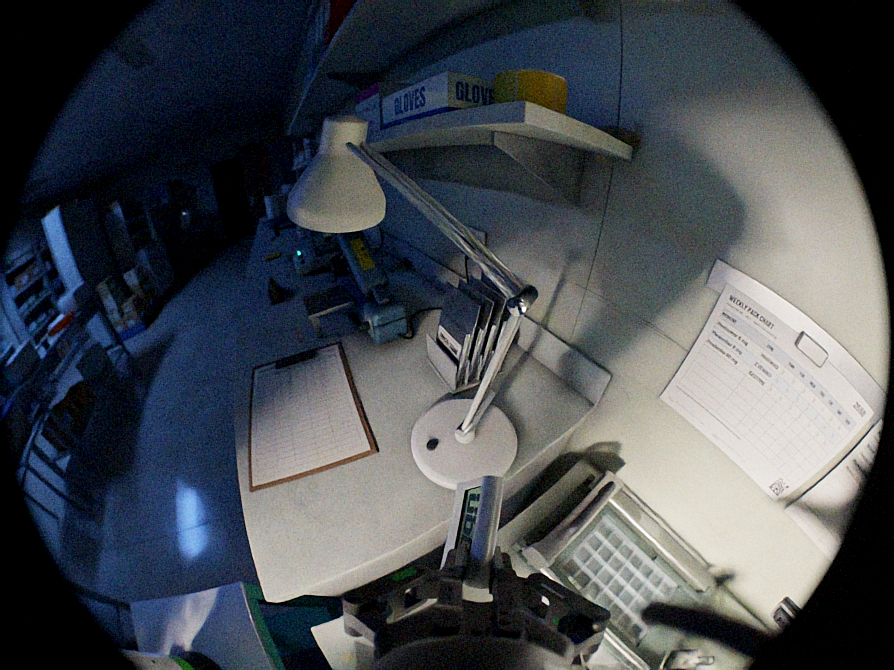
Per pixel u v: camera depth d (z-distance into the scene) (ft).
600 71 0.737
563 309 1.579
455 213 2.152
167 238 12.151
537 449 1.318
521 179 1.463
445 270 2.540
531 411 1.523
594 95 0.839
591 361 1.476
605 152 0.837
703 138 0.552
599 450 1.627
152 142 7.676
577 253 1.351
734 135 0.433
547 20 0.730
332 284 2.873
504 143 0.805
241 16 2.357
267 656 0.637
